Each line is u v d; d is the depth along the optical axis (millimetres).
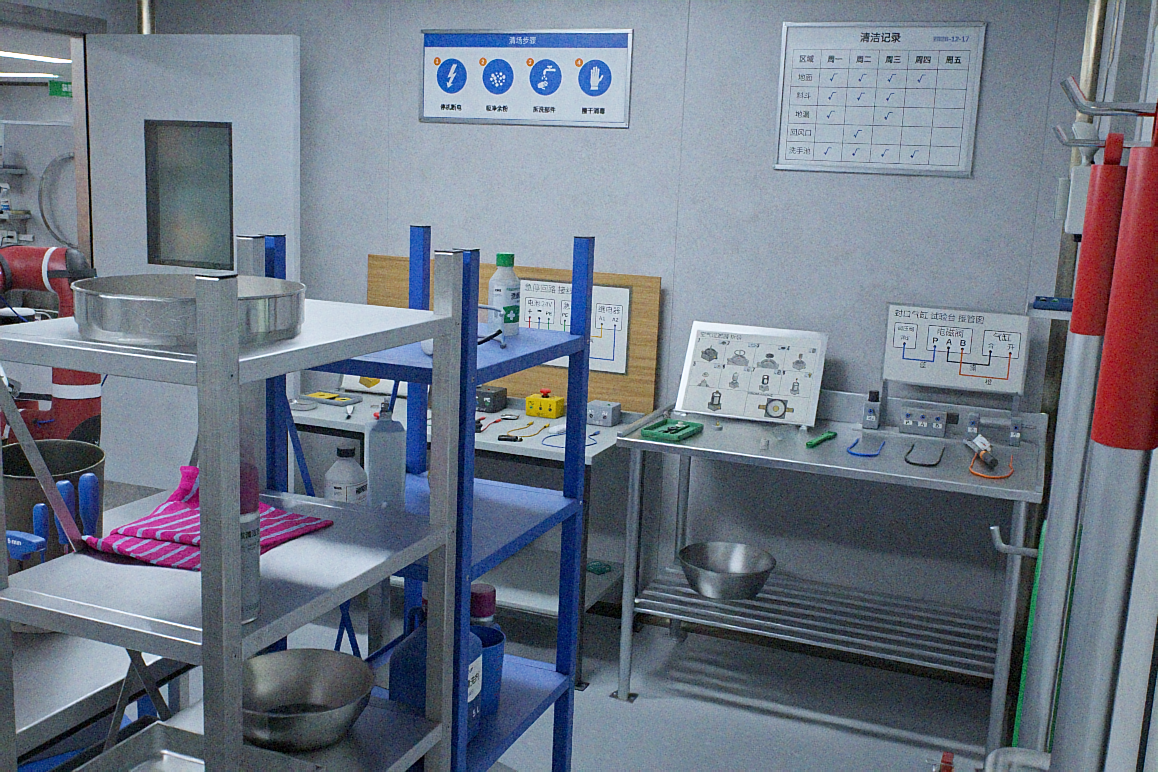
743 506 4133
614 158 4112
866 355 3890
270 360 1439
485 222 4338
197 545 1767
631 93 4052
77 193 4663
